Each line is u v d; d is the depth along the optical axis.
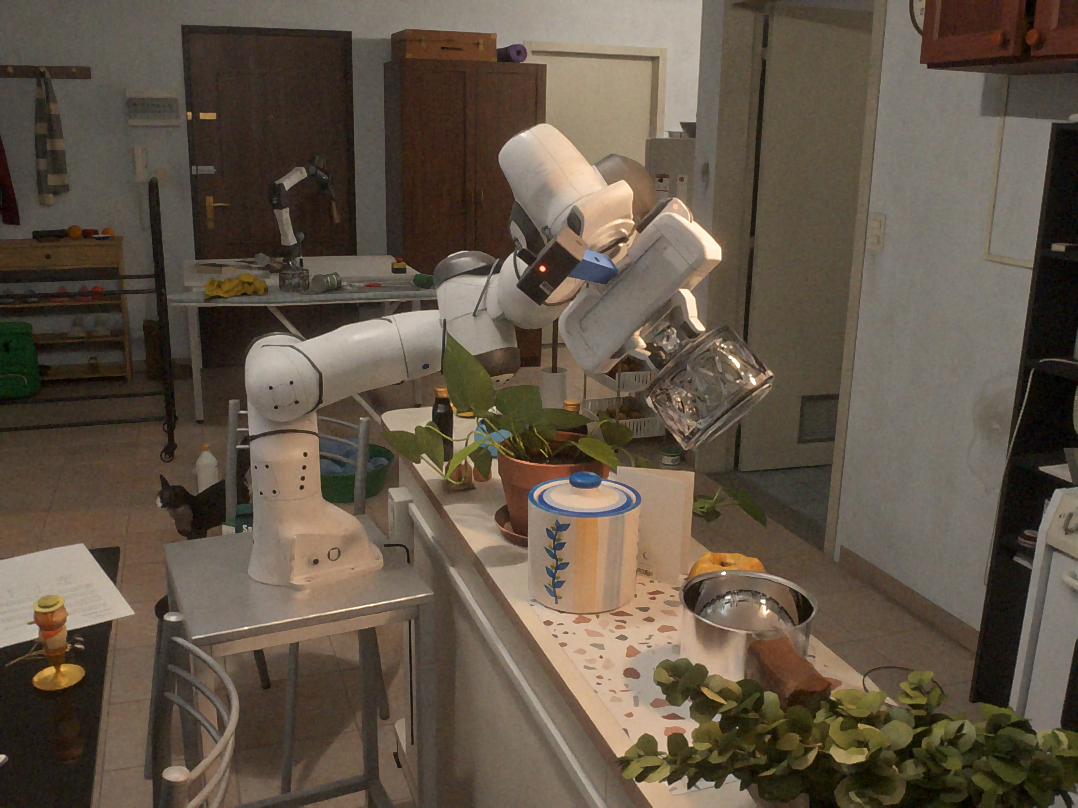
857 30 4.186
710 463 4.558
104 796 2.275
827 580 3.491
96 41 5.696
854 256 3.411
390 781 2.365
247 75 6.021
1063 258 2.341
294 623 1.509
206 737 1.490
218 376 6.169
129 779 2.340
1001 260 2.787
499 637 1.485
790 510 4.143
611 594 1.311
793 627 1.053
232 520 2.400
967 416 2.969
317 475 1.632
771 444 4.593
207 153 6.057
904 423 3.241
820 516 4.082
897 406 3.268
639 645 1.233
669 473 1.404
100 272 6.021
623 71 6.929
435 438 1.583
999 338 2.826
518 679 1.371
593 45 6.691
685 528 1.420
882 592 3.398
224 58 5.953
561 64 6.769
